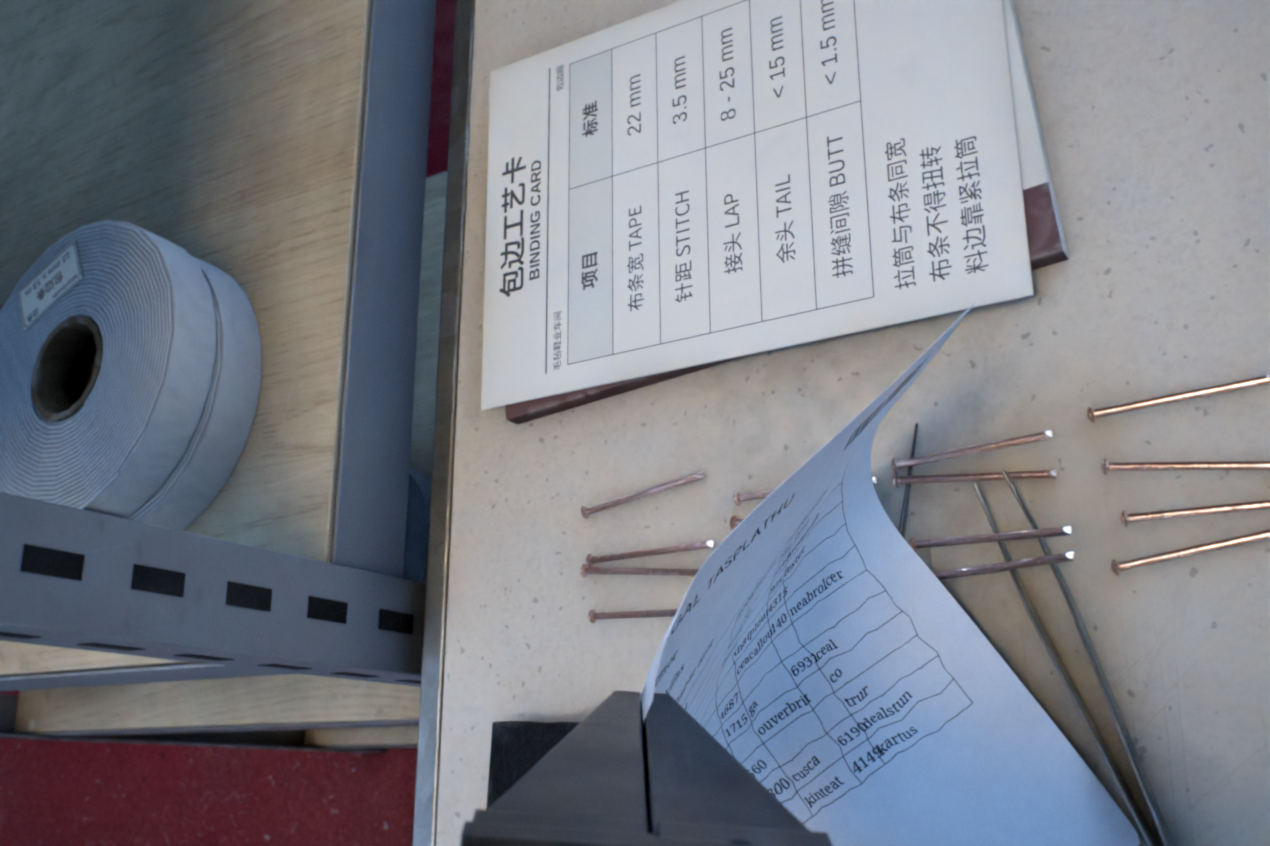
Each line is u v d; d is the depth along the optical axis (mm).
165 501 504
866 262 409
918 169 407
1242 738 328
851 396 410
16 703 1131
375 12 544
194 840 1606
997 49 402
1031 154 389
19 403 532
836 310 410
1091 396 370
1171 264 367
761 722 367
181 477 501
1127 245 375
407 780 1451
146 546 403
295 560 458
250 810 1568
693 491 433
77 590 380
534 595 457
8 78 690
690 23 471
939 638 364
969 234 392
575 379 459
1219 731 331
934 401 395
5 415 535
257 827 1555
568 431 467
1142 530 353
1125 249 375
